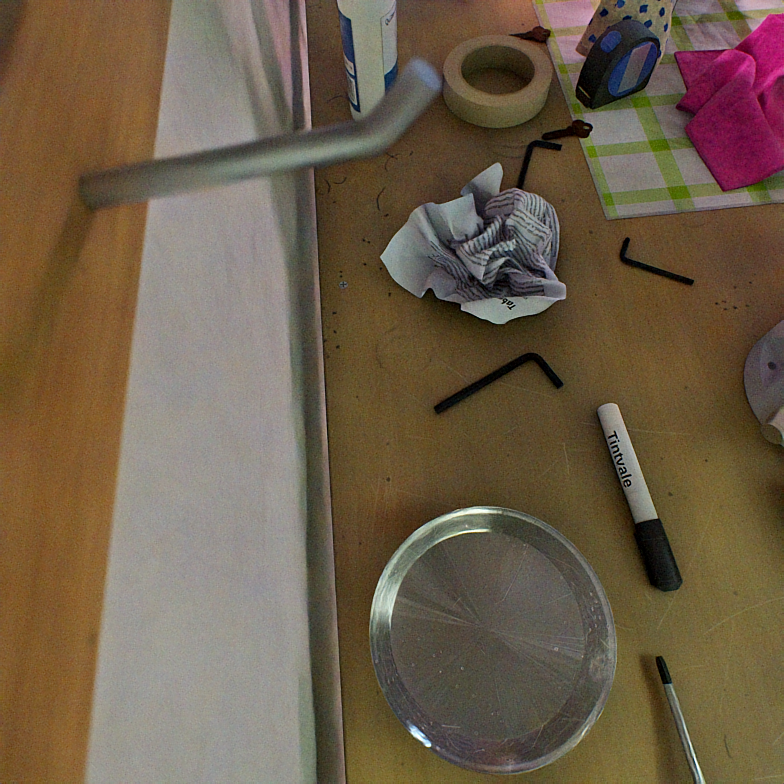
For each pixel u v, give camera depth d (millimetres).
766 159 495
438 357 448
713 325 449
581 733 302
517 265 448
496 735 328
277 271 396
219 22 298
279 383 361
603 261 480
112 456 107
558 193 514
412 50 608
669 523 386
